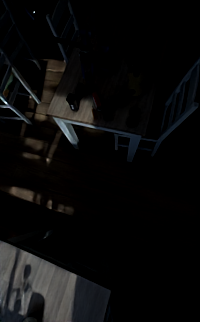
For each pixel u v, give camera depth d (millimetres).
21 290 828
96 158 1762
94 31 780
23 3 728
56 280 819
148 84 1069
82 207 1635
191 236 1441
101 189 1662
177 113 1039
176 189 1565
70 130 1387
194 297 1322
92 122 1045
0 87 1440
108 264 1131
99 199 1635
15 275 851
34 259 860
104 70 1110
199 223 1460
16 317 799
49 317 780
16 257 875
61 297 796
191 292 1333
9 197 1768
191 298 1322
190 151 1649
